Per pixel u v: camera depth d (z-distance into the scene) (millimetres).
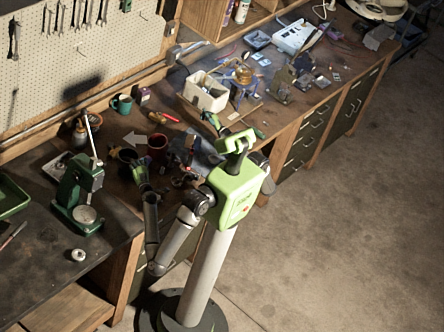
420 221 5521
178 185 3887
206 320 4291
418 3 6064
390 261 5162
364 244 5217
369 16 4966
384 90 6610
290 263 4932
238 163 3404
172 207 3801
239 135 3345
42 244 3445
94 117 4009
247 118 4440
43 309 3979
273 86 4632
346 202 5475
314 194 5454
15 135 3681
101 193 3751
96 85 3951
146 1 3838
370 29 5502
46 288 3285
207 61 4745
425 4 6100
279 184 5440
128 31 3877
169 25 4165
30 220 3526
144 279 4224
